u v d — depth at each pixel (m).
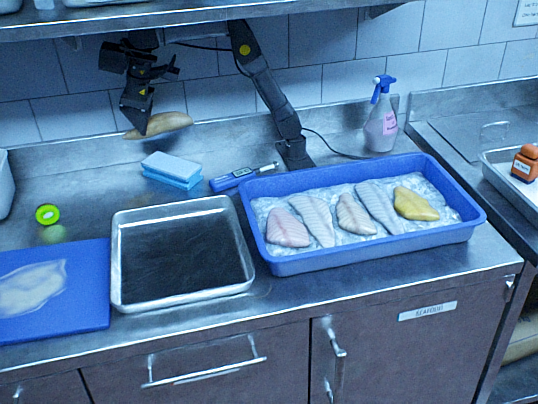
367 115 1.656
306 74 1.545
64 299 1.091
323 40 1.497
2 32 1.004
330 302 1.091
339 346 1.165
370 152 1.564
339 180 1.387
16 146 1.435
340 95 1.615
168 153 1.557
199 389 1.166
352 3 1.144
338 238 1.213
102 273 1.151
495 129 1.650
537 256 1.196
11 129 1.420
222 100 1.526
